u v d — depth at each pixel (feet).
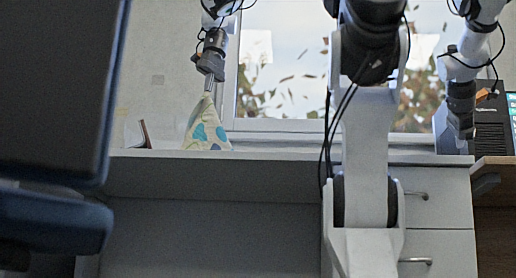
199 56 5.393
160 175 4.902
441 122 5.903
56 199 2.033
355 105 3.421
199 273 5.678
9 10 1.933
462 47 3.690
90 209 2.061
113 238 5.875
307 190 5.245
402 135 6.927
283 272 5.623
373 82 3.381
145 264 5.749
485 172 4.324
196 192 5.573
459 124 4.165
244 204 5.913
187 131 4.896
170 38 7.407
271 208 5.876
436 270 3.893
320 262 5.634
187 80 7.153
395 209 3.464
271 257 5.687
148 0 7.670
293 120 7.029
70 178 2.003
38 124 1.898
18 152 1.846
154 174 4.875
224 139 4.856
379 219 3.439
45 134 1.902
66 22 2.024
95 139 1.982
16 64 1.906
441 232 3.990
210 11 4.677
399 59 3.227
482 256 5.519
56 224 2.003
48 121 1.917
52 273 5.270
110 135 2.110
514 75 6.858
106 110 2.115
